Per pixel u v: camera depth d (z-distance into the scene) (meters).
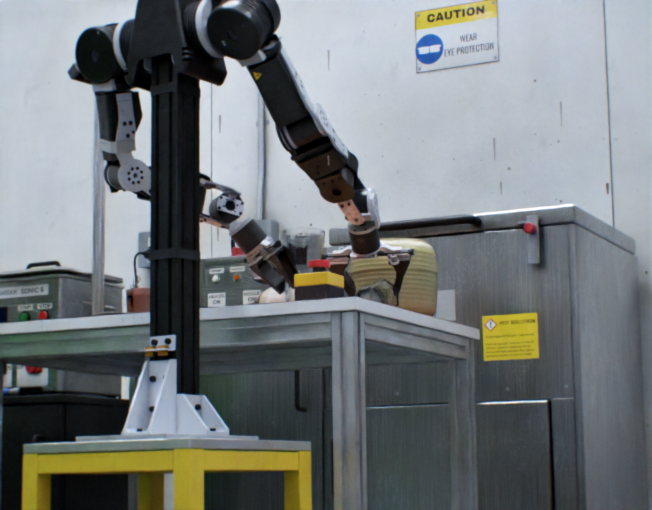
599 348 3.330
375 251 2.734
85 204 4.567
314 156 2.580
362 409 2.503
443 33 4.085
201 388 3.585
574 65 3.899
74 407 3.490
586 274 3.281
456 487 2.961
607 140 3.831
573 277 3.217
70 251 4.569
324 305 2.518
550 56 3.933
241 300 3.590
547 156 3.900
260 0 2.440
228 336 2.607
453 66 4.058
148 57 2.516
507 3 4.011
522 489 3.185
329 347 3.131
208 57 2.510
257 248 2.775
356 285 2.936
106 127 2.641
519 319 3.260
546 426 3.179
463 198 3.993
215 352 3.246
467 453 2.960
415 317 2.727
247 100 4.349
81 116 4.620
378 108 4.147
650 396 3.691
